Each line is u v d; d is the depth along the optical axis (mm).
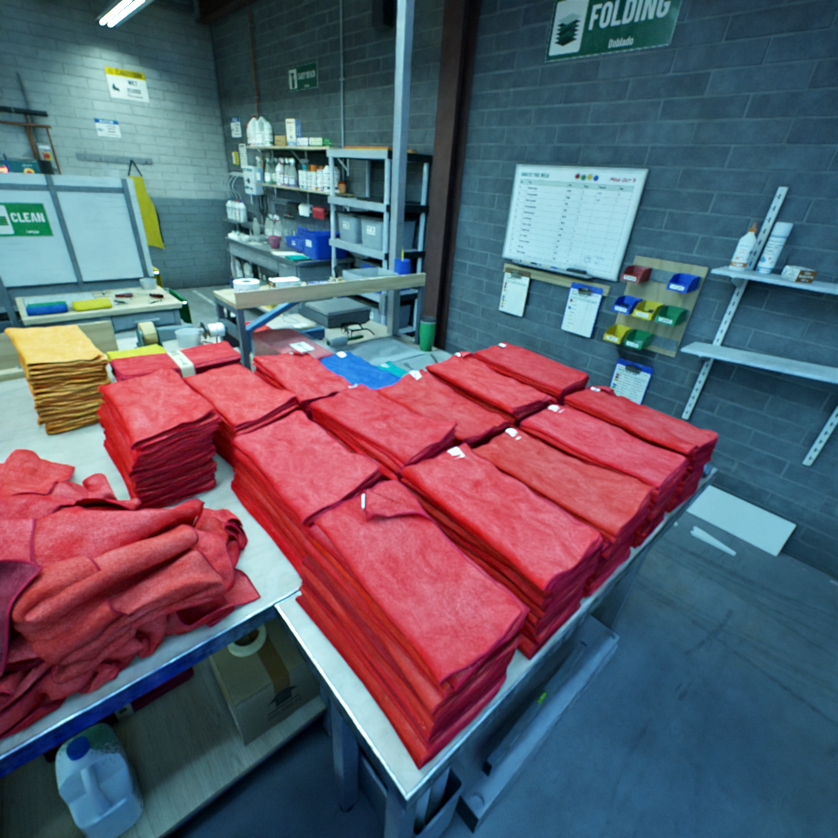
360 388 1351
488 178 3179
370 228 3665
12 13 4491
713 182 2216
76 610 682
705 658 1858
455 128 3228
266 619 907
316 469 1045
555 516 873
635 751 1530
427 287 3761
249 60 5107
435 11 3115
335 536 834
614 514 943
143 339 1927
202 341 2169
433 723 647
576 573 806
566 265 2907
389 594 724
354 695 756
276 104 4949
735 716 1657
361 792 1377
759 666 1843
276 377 1424
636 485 1004
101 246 3242
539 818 1350
